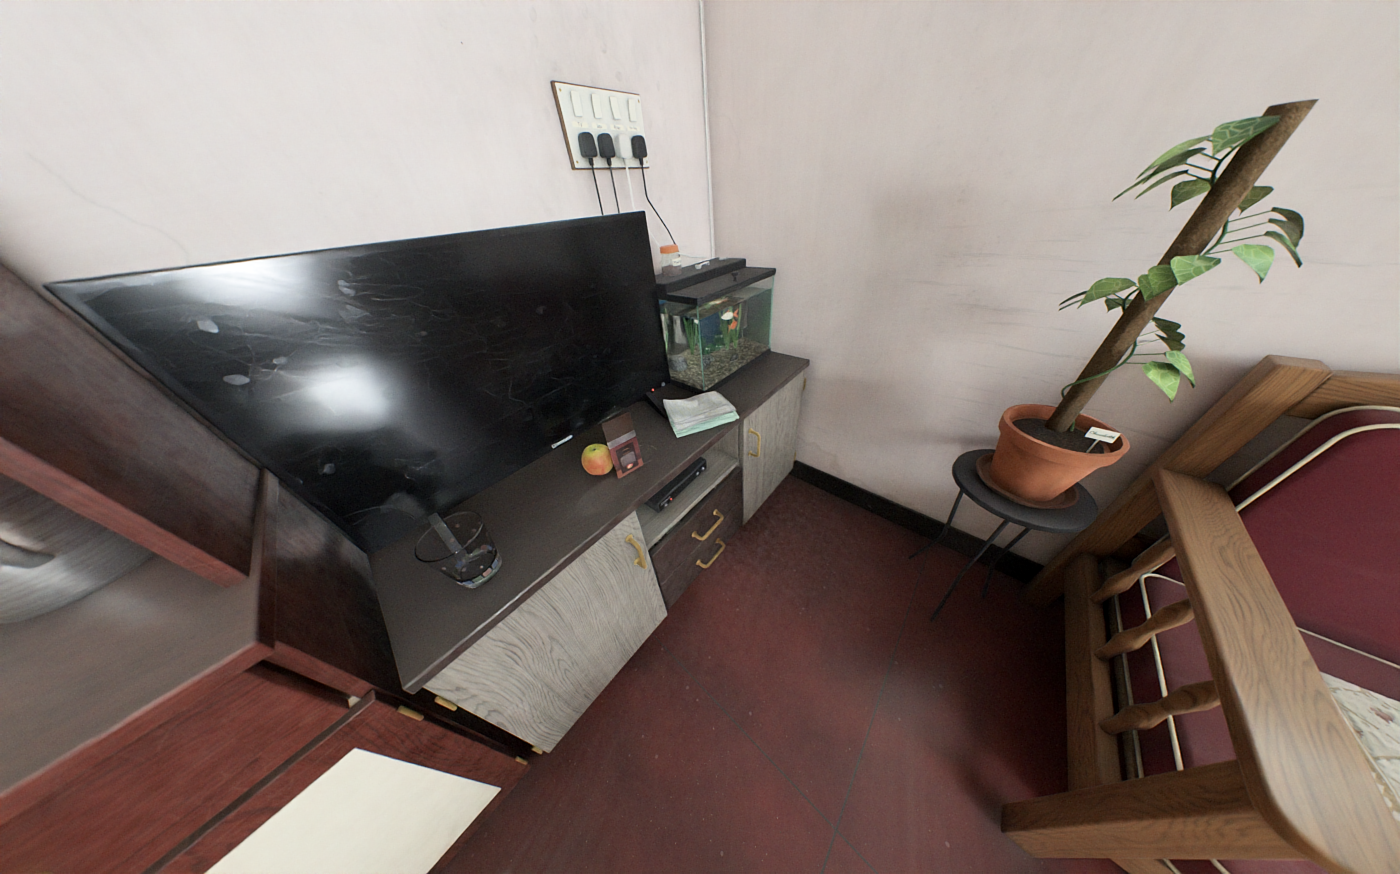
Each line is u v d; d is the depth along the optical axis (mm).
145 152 387
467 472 606
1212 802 356
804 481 1446
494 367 579
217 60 401
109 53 356
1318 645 545
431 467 558
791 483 1448
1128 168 555
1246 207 463
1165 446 686
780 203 951
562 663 663
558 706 704
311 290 395
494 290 539
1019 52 569
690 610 1038
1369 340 494
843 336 1022
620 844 670
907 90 678
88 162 366
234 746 324
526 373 626
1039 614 946
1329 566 521
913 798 687
